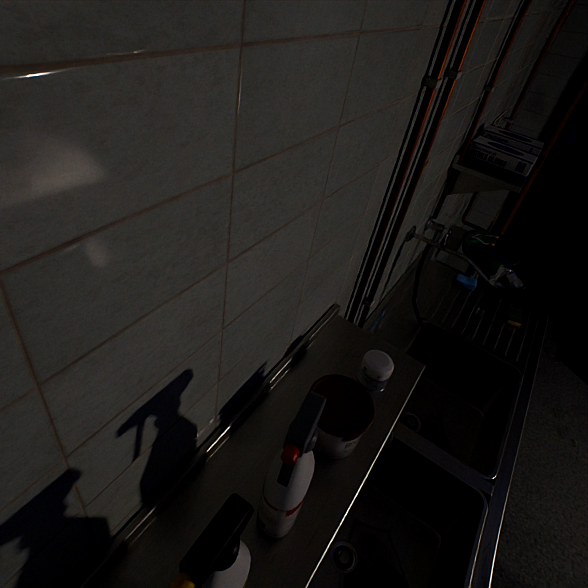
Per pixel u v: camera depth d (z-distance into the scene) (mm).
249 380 722
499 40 1182
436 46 740
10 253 250
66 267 290
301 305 776
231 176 404
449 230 1589
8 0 197
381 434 764
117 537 550
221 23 306
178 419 558
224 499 636
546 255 4249
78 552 493
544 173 6145
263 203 479
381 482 1474
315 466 698
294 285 692
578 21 2458
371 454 730
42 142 236
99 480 456
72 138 250
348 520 1404
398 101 709
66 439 377
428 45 702
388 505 1464
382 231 963
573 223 4954
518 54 1612
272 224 522
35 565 432
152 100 286
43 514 400
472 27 806
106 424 422
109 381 391
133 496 547
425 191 1291
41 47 214
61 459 385
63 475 397
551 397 2774
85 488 440
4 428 310
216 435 680
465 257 1333
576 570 1994
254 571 570
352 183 702
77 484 426
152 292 383
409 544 1375
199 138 342
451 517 1349
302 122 470
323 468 697
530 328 1870
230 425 699
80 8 221
